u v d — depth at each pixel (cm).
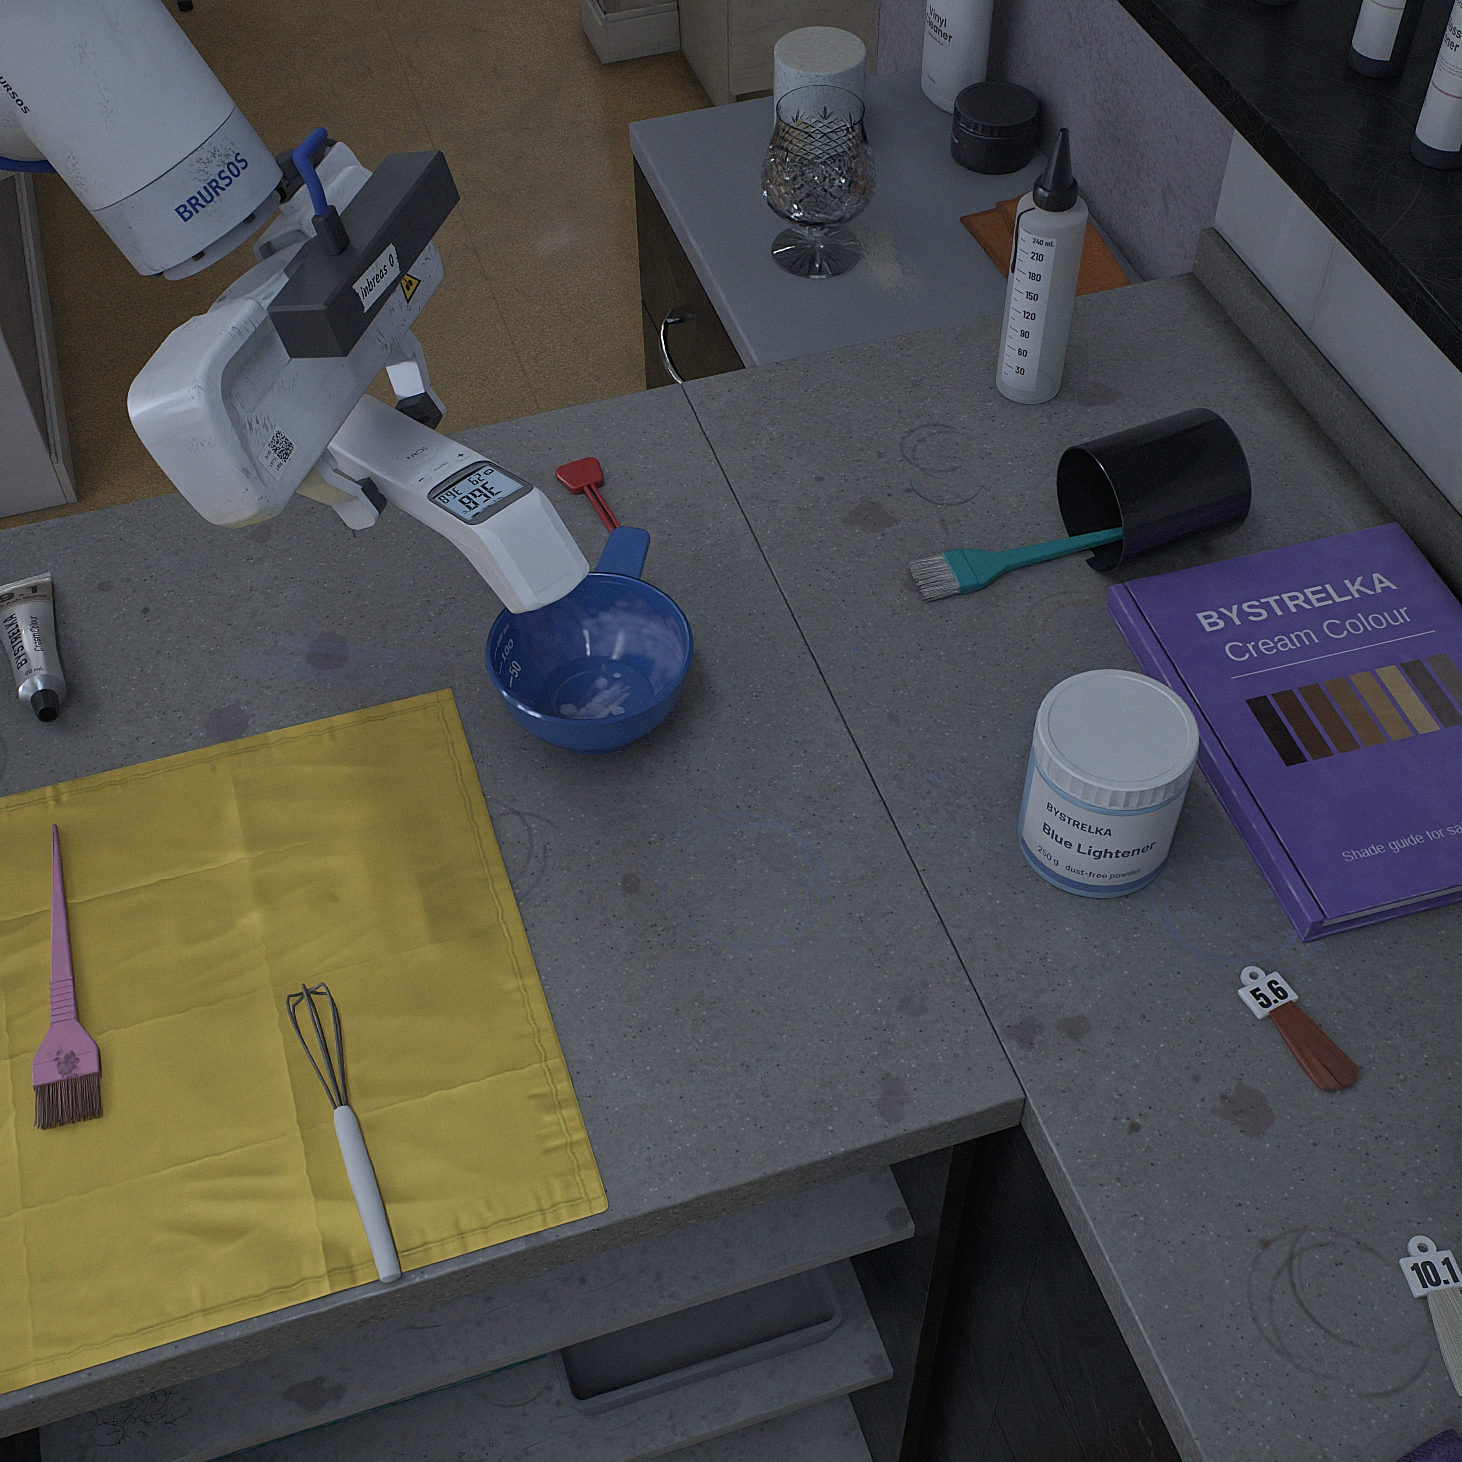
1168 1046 102.7
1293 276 136.8
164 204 77.1
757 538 129.6
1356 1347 91.5
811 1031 103.6
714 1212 99.2
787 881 110.3
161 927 108.7
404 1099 101.1
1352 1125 99.4
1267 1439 88.6
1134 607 121.6
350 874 111.0
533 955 107.2
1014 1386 119.6
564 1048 103.1
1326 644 119.2
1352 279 129.6
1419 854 108.2
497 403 279.0
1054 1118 99.9
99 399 281.0
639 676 120.4
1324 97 101.0
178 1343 92.5
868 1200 127.1
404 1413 144.1
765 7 309.6
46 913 109.4
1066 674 120.8
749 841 112.3
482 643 123.4
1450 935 107.2
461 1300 122.9
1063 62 165.0
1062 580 126.4
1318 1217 96.0
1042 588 125.9
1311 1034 102.3
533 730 113.5
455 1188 97.6
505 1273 96.7
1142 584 122.9
